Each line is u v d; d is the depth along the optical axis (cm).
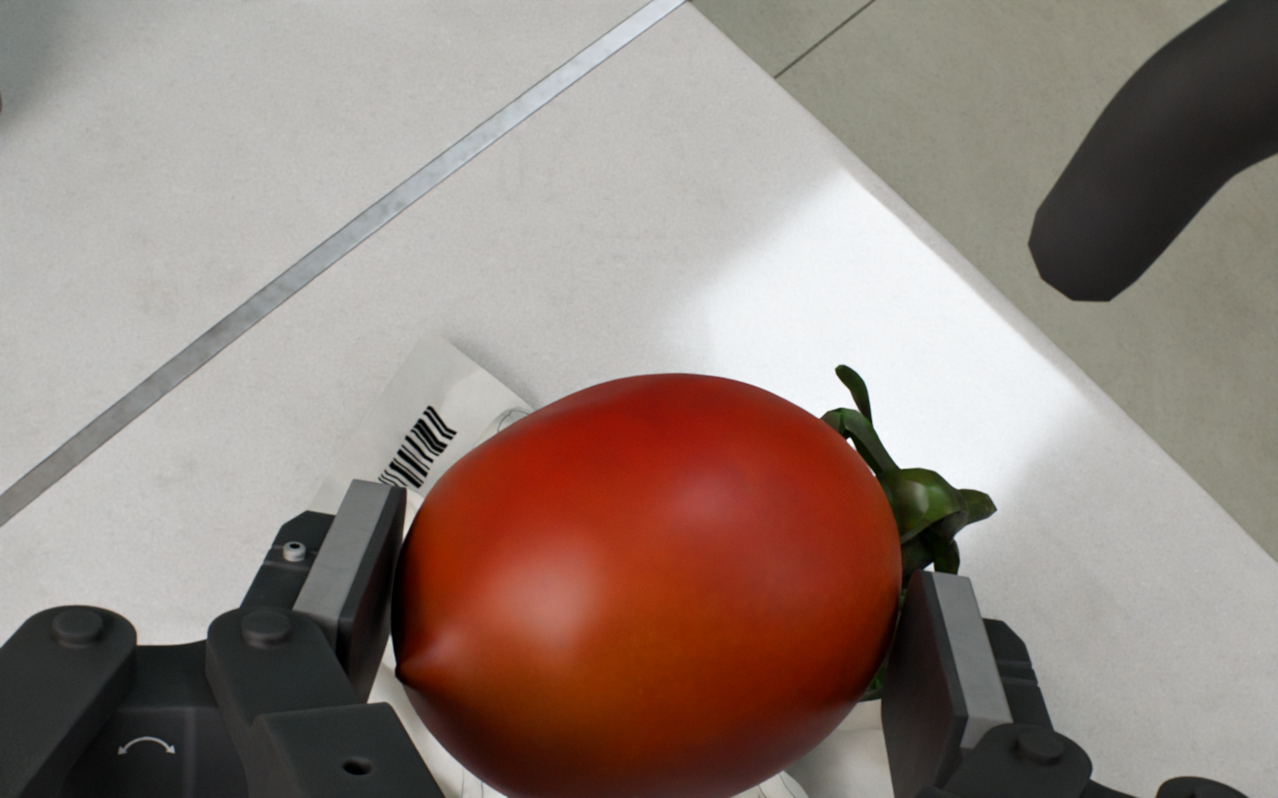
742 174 42.8
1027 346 42.9
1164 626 40.6
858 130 153.4
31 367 36.0
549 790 19.0
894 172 152.5
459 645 18.5
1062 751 16.7
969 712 17.6
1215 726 39.9
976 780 16.2
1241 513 147.4
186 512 35.6
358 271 38.9
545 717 18.3
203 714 16.0
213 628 16.4
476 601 18.5
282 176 39.4
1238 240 160.4
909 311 42.4
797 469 19.7
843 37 157.5
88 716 14.8
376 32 41.7
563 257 40.5
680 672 18.4
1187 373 152.1
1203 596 41.3
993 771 16.4
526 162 41.3
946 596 20.1
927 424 41.2
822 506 19.6
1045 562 40.5
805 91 153.7
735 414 20.0
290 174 39.5
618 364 39.7
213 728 16.1
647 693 18.3
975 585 39.7
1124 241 5.1
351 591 17.8
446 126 41.1
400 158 40.4
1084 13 167.3
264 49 40.7
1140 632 40.4
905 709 20.0
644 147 42.3
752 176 42.8
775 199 42.7
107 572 34.6
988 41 162.1
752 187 42.7
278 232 38.8
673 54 43.8
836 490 19.9
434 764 34.6
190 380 36.8
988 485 40.9
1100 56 165.4
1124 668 39.9
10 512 34.5
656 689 18.4
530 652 18.2
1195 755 39.4
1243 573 41.9
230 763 16.3
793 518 19.2
